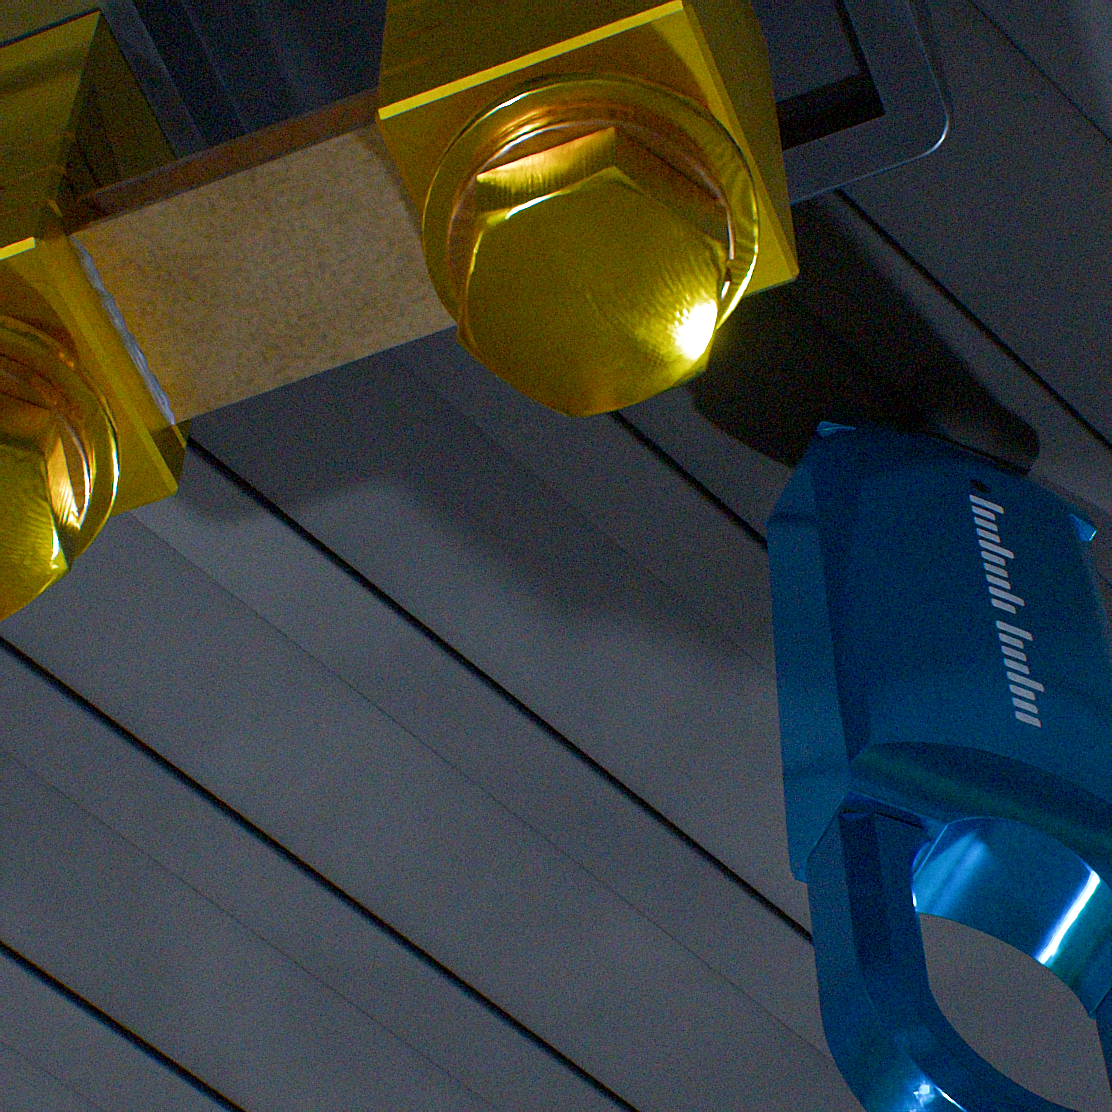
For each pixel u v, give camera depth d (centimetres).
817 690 20.2
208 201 17.0
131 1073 26.8
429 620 24.3
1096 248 22.5
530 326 15.7
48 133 17.9
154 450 17.4
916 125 19.5
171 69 19.4
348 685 24.5
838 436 22.5
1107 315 22.8
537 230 15.4
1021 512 22.5
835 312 22.7
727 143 15.9
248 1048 26.8
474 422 23.2
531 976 26.3
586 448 23.3
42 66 18.8
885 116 19.4
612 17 16.1
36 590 16.5
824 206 22.2
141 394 17.5
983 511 22.2
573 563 24.0
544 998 26.4
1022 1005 26.5
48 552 16.4
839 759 19.3
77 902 25.9
